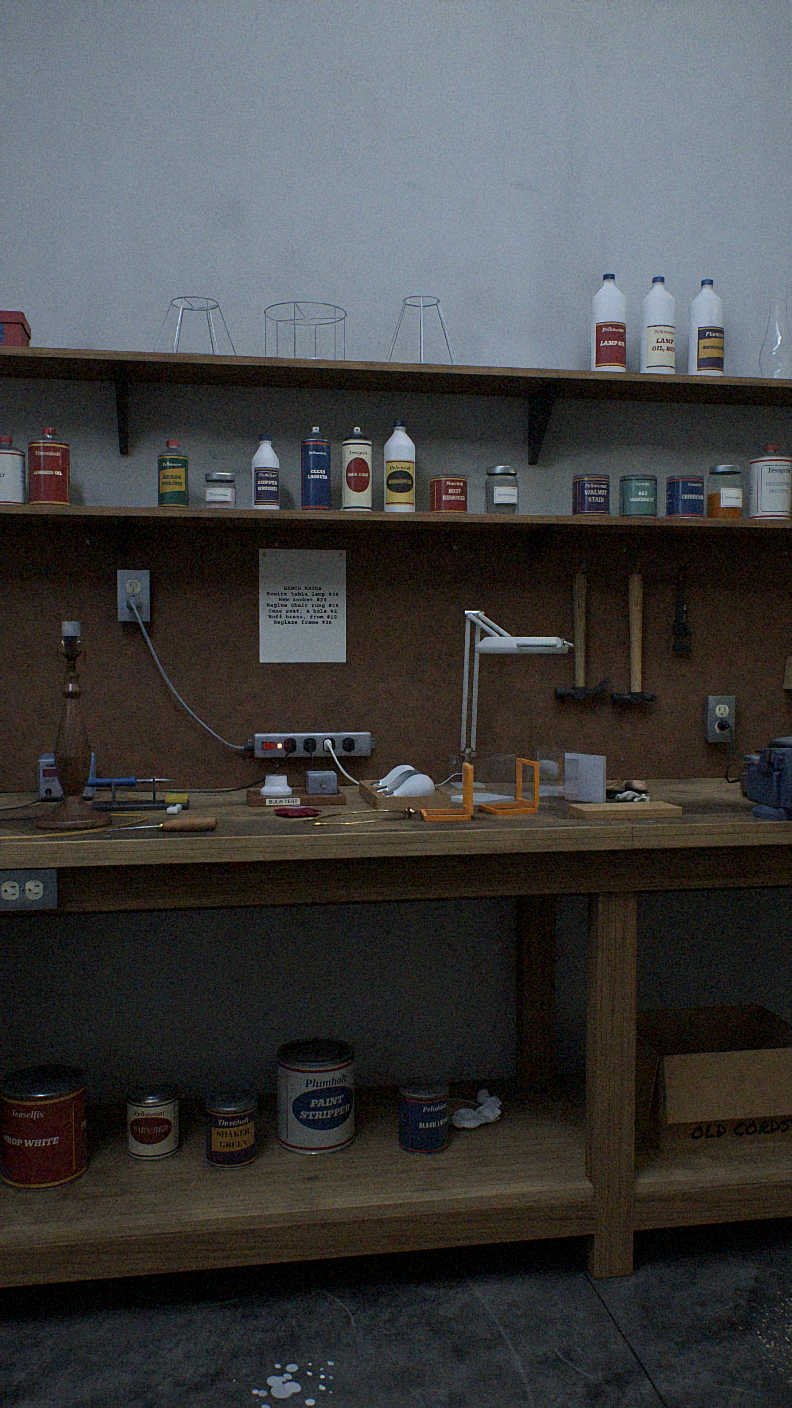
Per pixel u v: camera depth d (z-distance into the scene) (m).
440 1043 2.813
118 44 2.563
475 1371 1.973
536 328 2.758
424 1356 2.014
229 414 2.647
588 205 2.764
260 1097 2.693
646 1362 1.998
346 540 2.688
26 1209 2.164
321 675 2.695
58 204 2.560
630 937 2.230
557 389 2.596
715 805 2.407
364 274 2.682
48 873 1.989
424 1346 2.042
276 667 2.676
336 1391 1.920
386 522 2.546
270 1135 2.487
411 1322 2.114
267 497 2.529
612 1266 2.260
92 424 2.597
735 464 2.862
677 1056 2.408
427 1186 2.257
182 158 2.599
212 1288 2.223
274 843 2.034
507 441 2.761
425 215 2.699
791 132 2.840
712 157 2.809
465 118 2.702
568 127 2.745
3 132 2.532
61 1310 2.150
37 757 2.596
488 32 2.701
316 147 2.648
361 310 2.685
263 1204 2.184
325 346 2.676
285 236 2.647
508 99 2.717
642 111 2.774
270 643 2.669
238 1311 2.147
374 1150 2.415
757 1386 1.934
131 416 2.611
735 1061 2.427
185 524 2.596
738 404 2.845
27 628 2.578
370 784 2.531
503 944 2.827
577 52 2.739
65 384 2.583
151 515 2.426
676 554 2.827
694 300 2.697
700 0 2.783
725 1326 2.102
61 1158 2.247
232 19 2.602
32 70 2.536
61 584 2.585
